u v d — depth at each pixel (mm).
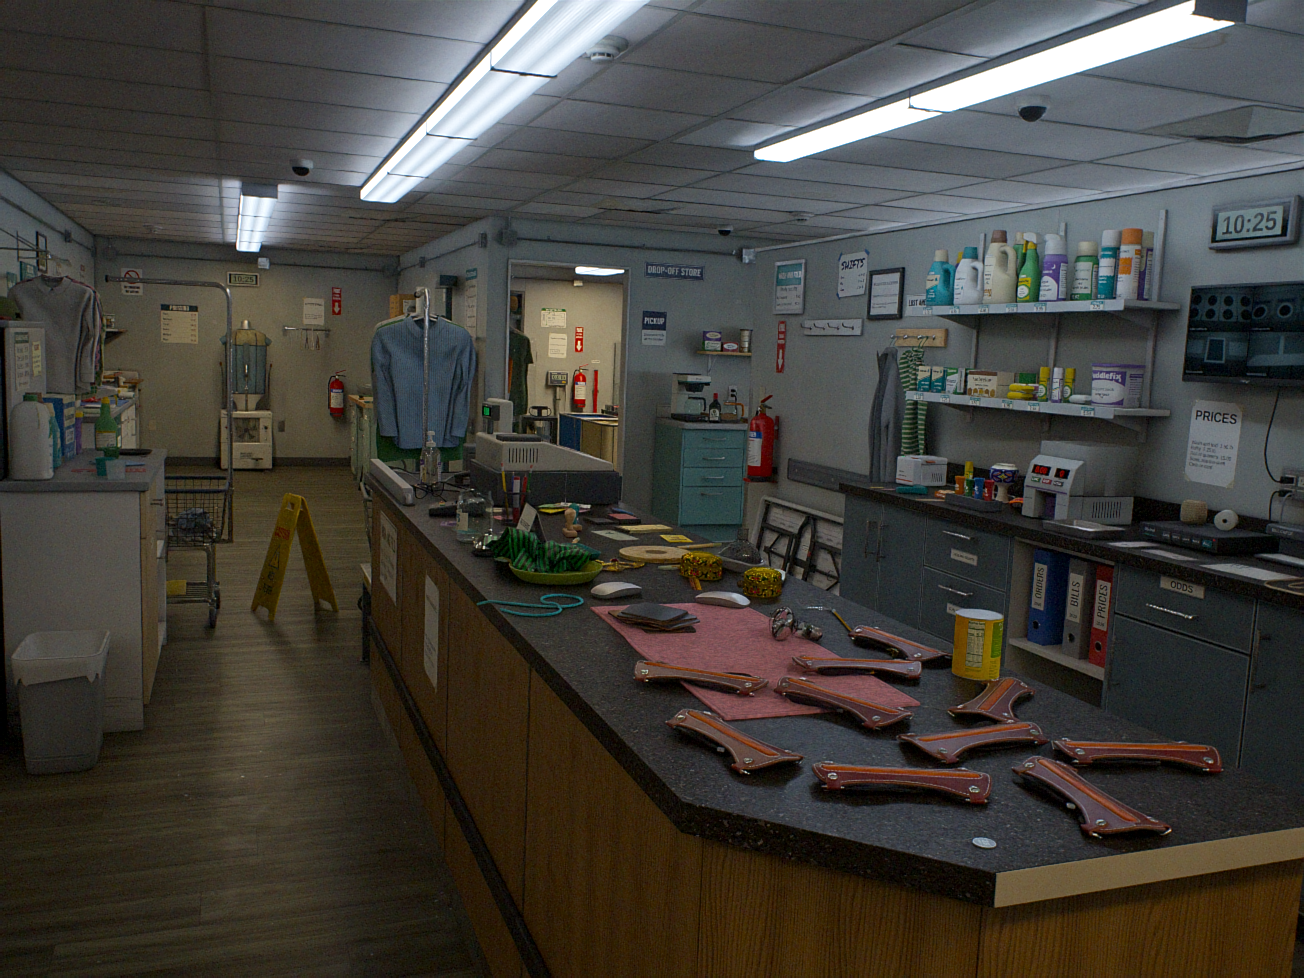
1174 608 3177
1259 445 3519
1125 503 3842
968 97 3673
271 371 12202
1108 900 1245
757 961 1304
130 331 11669
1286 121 4028
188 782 3597
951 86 3627
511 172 6086
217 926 2732
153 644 4311
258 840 3206
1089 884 1183
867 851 1195
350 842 3217
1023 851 1191
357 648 5232
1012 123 4321
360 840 3233
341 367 12452
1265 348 3389
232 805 3436
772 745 1483
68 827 3238
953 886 1158
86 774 3627
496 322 8270
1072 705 1714
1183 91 3713
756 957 1304
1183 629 3147
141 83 4249
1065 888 1172
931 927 1209
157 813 3357
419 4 3108
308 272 12201
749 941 1306
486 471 3672
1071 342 4303
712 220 7896
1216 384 3672
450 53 3628
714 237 8779
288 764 3783
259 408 12209
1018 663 3899
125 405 7935
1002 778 1399
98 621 3954
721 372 8950
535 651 1904
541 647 1918
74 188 7580
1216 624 3042
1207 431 3704
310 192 7282
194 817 3340
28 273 7630
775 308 6613
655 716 1581
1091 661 3580
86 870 2986
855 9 2993
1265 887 1330
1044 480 3882
